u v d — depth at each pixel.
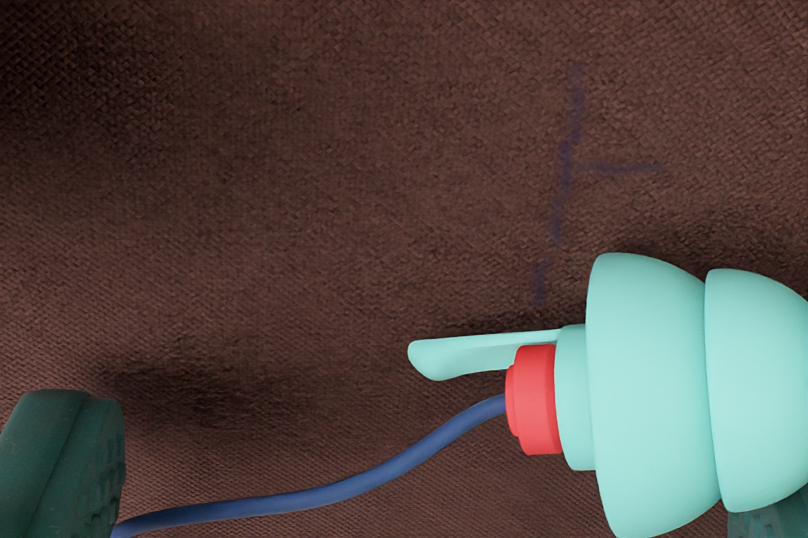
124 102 0.134
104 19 0.127
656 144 0.139
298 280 0.153
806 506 0.145
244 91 0.133
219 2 0.126
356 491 0.145
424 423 0.173
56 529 0.134
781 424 0.129
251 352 0.162
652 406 0.130
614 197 0.145
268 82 0.132
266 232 0.148
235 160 0.140
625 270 0.137
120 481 0.159
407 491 0.185
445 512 0.188
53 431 0.147
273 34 0.128
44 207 0.144
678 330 0.132
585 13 0.127
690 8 0.127
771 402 0.129
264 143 0.138
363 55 0.130
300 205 0.145
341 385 0.167
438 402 0.170
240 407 0.170
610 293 0.134
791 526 0.142
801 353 0.131
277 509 0.147
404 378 0.167
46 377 0.165
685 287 0.137
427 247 0.150
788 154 0.141
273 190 0.143
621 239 0.149
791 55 0.131
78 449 0.146
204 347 0.162
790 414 0.130
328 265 0.152
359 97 0.134
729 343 0.130
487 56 0.131
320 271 0.152
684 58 0.131
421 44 0.129
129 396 0.168
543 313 0.158
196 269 0.152
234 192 0.143
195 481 0.182
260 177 0.142
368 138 0.138
